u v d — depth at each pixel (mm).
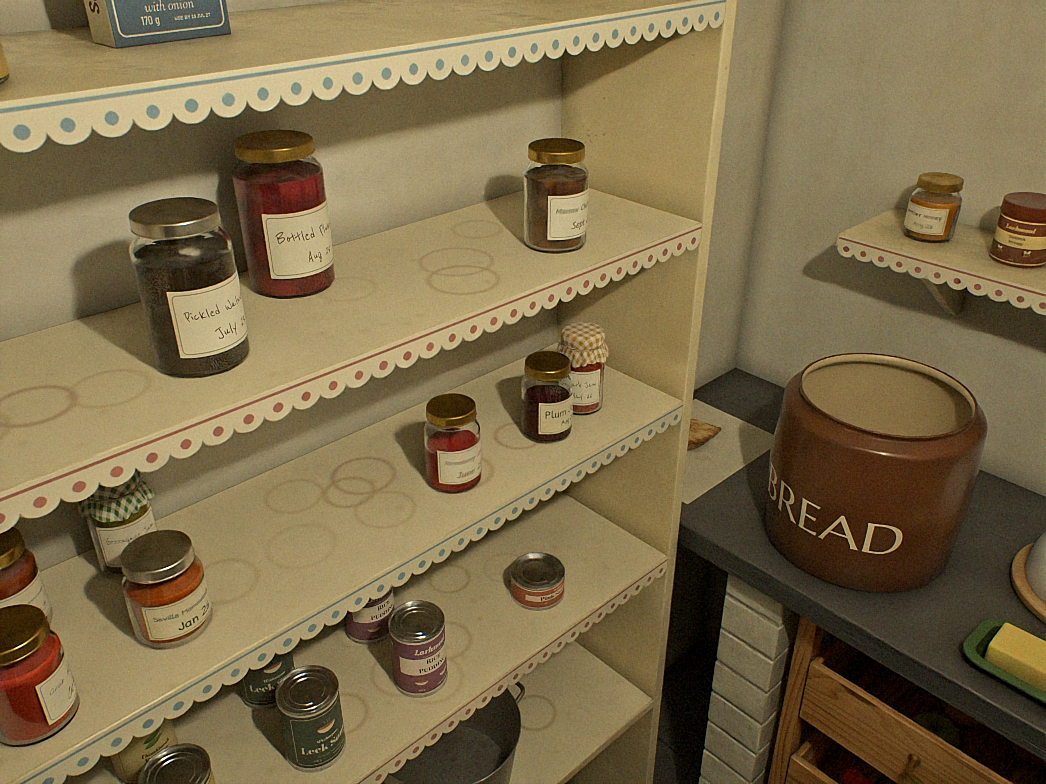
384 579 1053
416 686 1259
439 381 1383
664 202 1270
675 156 1230
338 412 1268
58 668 838
